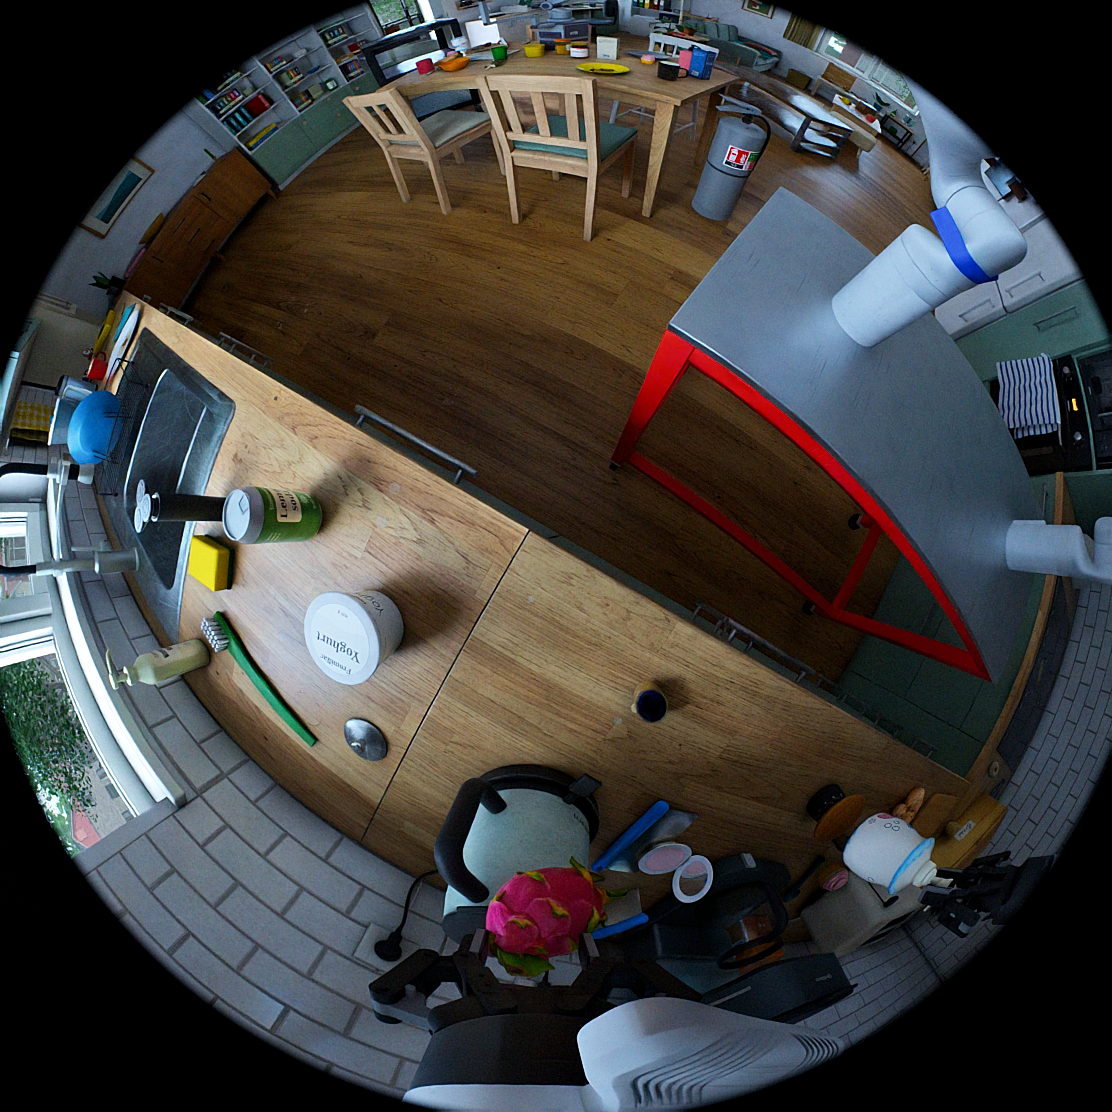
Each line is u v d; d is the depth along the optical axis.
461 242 1.252
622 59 0.444
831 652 1.259
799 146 1.092
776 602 1.263
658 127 0.648
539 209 1.230
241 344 0.532
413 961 0.077
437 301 1.269
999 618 0.334
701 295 0.345
